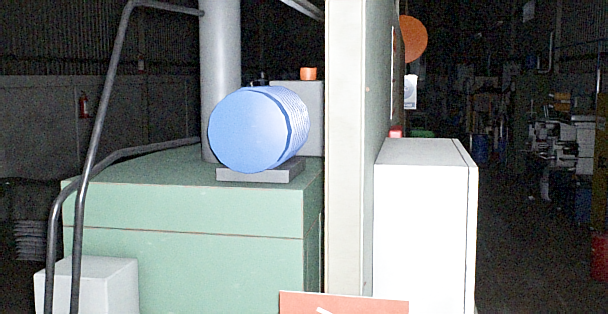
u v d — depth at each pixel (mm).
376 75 1077
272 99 1128
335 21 817
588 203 7085
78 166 9914
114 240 1200
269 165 1133
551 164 8534
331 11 816
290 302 874
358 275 852
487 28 19978
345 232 849
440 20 34493
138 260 1194
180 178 1232
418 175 1025
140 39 12081
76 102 9783
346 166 837
